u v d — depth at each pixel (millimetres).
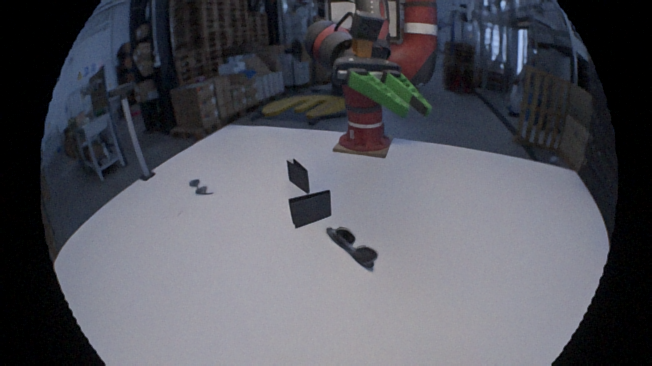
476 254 466
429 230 548
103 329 270
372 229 566
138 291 392
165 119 3824
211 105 3547
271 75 4923
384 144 915
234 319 370
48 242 780
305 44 449
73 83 4352
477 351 281
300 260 494
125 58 7658
